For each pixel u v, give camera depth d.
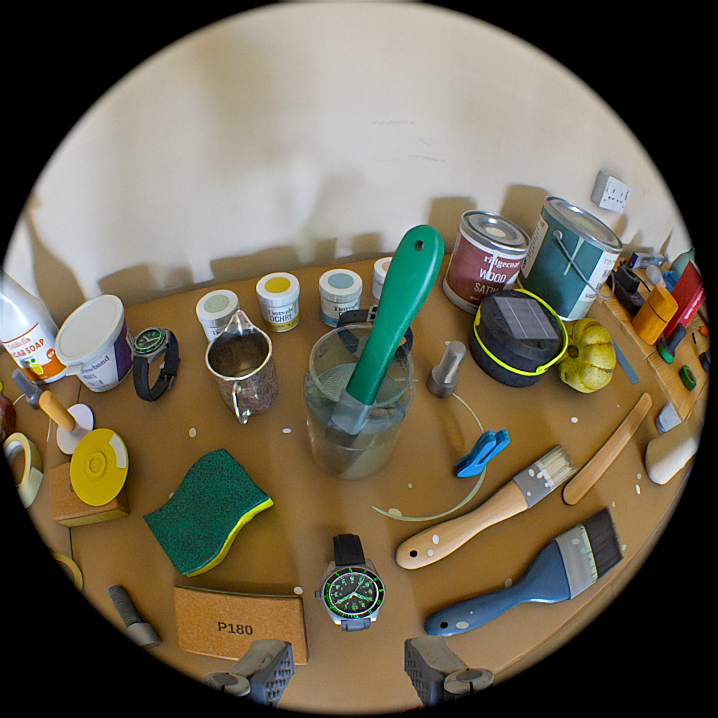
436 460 0.296
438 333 0.405
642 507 0.240
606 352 0.292
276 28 0.205
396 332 0.210
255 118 0.299
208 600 0.174
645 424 0.321
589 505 0.255
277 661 0.056
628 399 0.351
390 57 0.269
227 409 0.317
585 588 0.180
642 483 0.262
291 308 0.369
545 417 0.330
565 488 0.268
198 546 0.204
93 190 0.273
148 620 0.162
